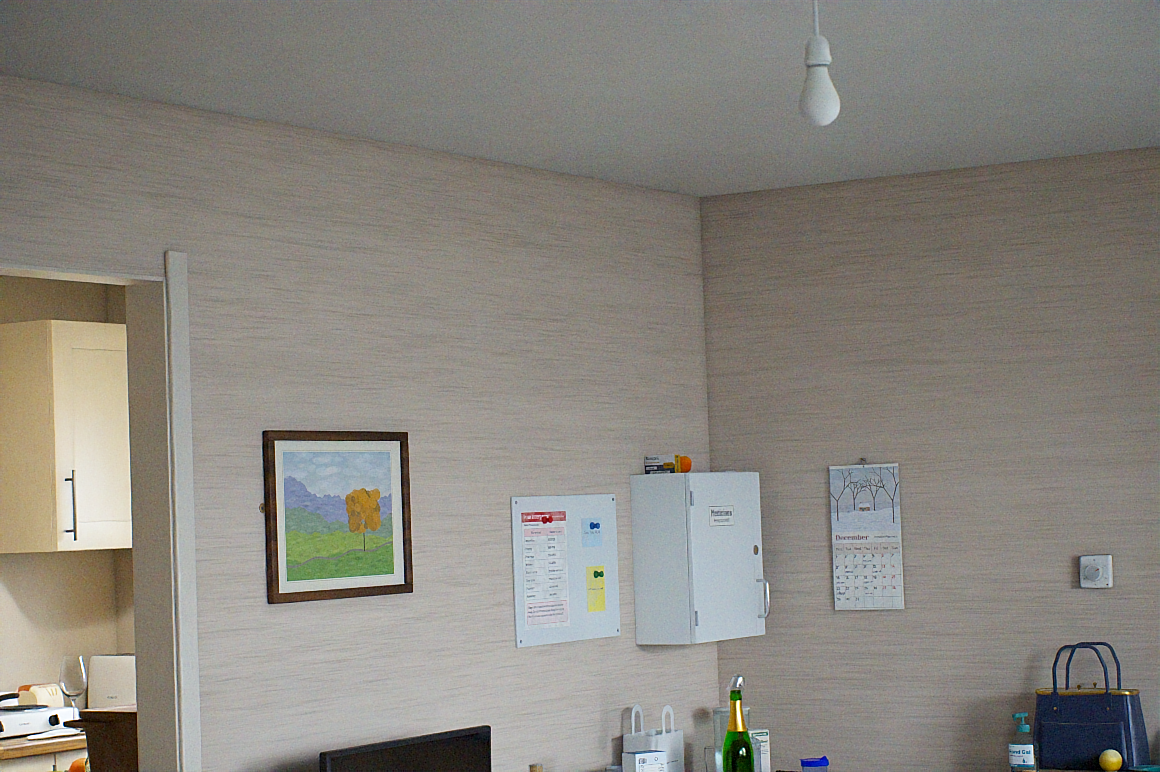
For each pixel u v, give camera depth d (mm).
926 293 6810
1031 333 6646
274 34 4555
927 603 6788
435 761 5562
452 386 6087
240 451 5394
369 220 5838
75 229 5000
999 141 6281
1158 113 5908
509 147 6077
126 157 5140
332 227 5716
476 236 6213
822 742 6947
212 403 5325
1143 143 6413
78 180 5015
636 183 6841
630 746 6573
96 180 5060
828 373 6963
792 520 7013
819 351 6980
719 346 7150
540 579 6354
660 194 7006
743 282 7113
